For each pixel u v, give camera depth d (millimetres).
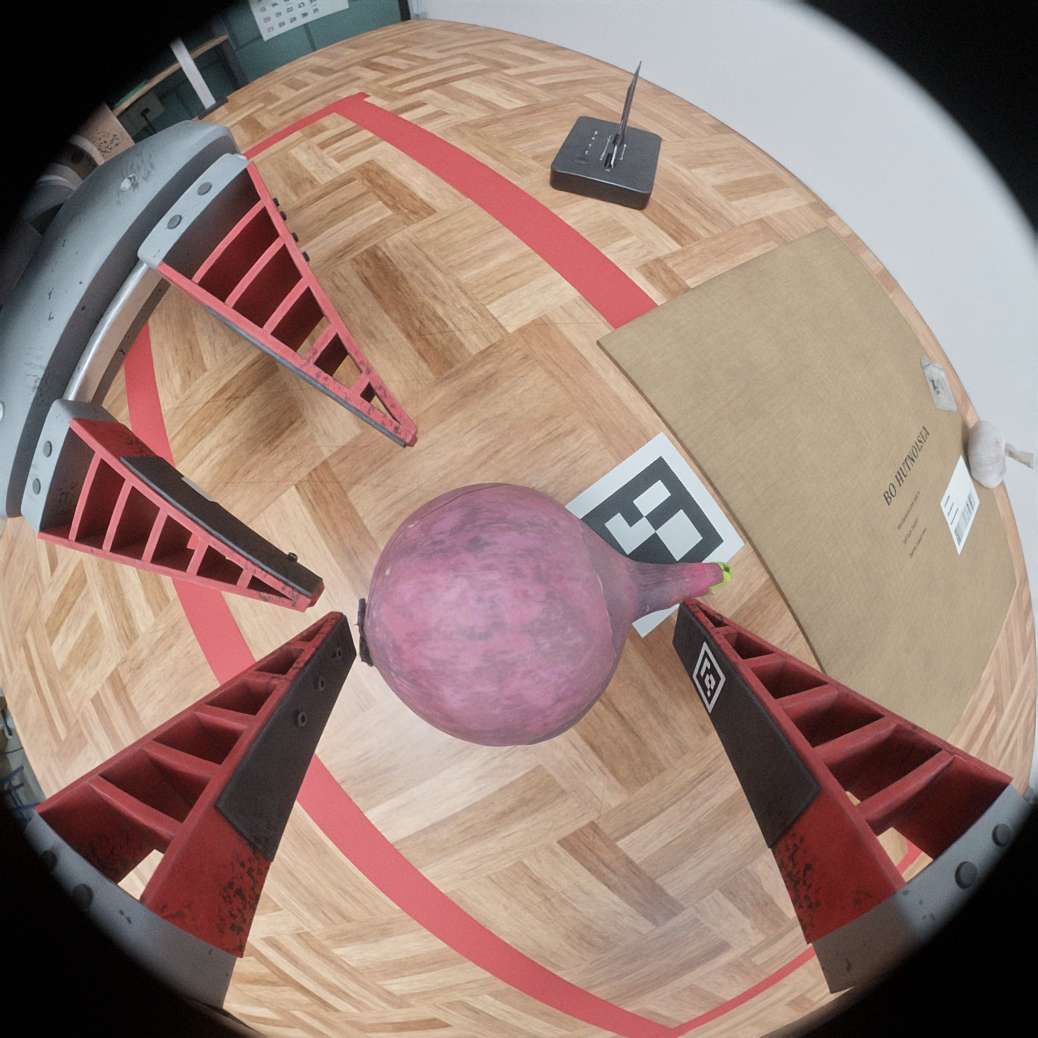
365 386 81
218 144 52
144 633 168
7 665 150
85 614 167
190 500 76
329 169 218
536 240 203
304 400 188
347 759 164
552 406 188
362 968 136
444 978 138
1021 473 165
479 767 165
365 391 83
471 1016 129
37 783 679
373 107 235
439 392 189
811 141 183
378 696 169
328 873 151
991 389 171
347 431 186
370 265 200
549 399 189
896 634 170
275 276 74
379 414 83
